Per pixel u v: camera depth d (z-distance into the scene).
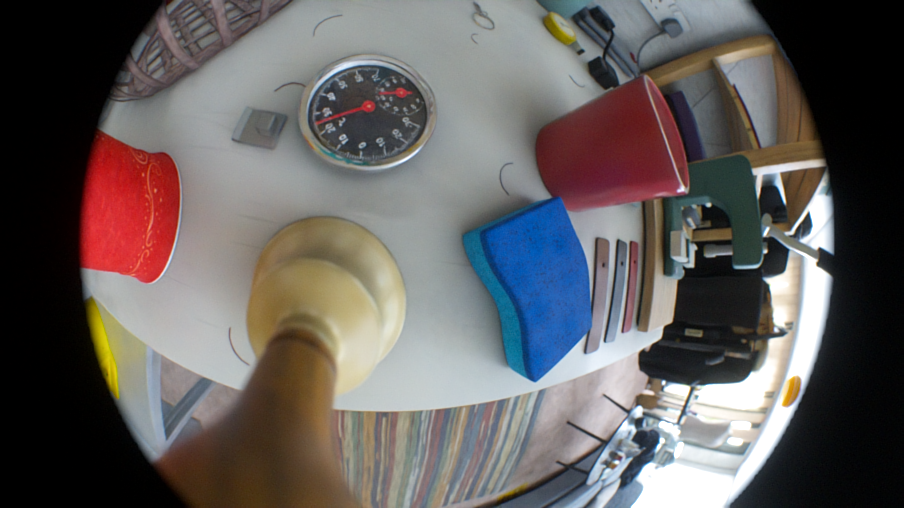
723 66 0.185
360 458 0.702
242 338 0.080
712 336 0.501
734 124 0.243
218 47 0.057
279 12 0.081
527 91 0.170
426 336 0.124
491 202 0.146
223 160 0.078
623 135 0.100
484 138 0.147
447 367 0.128
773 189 0.340
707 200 0.208
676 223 0.244
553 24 0.192
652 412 2.077
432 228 0.129
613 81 0.221
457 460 0.900
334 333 0.051
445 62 0.138
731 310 0.444
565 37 0.201
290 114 0.096
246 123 0.081
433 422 0.867
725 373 0.412
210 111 0.070
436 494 0.826
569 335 0.136
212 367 0.067
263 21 0.074
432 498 0.812
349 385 0.057
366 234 0.107
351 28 0.108
